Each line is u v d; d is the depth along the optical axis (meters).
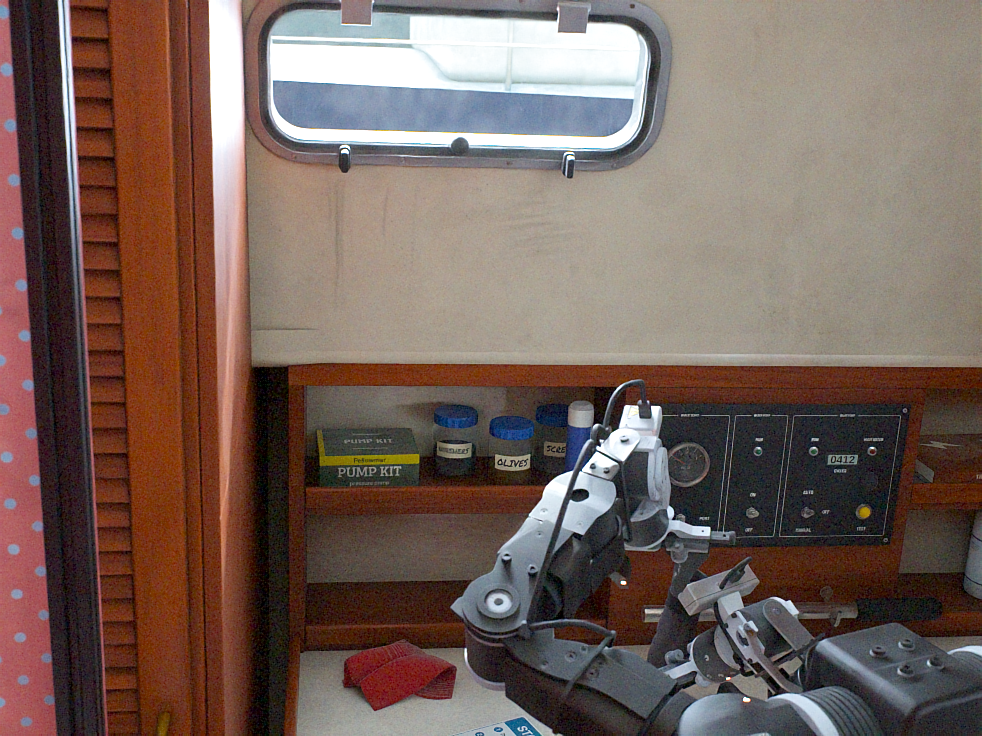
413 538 1.795
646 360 1.564
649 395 1.582
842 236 1.514
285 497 1.949
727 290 1.532
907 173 1.483
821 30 1.388
